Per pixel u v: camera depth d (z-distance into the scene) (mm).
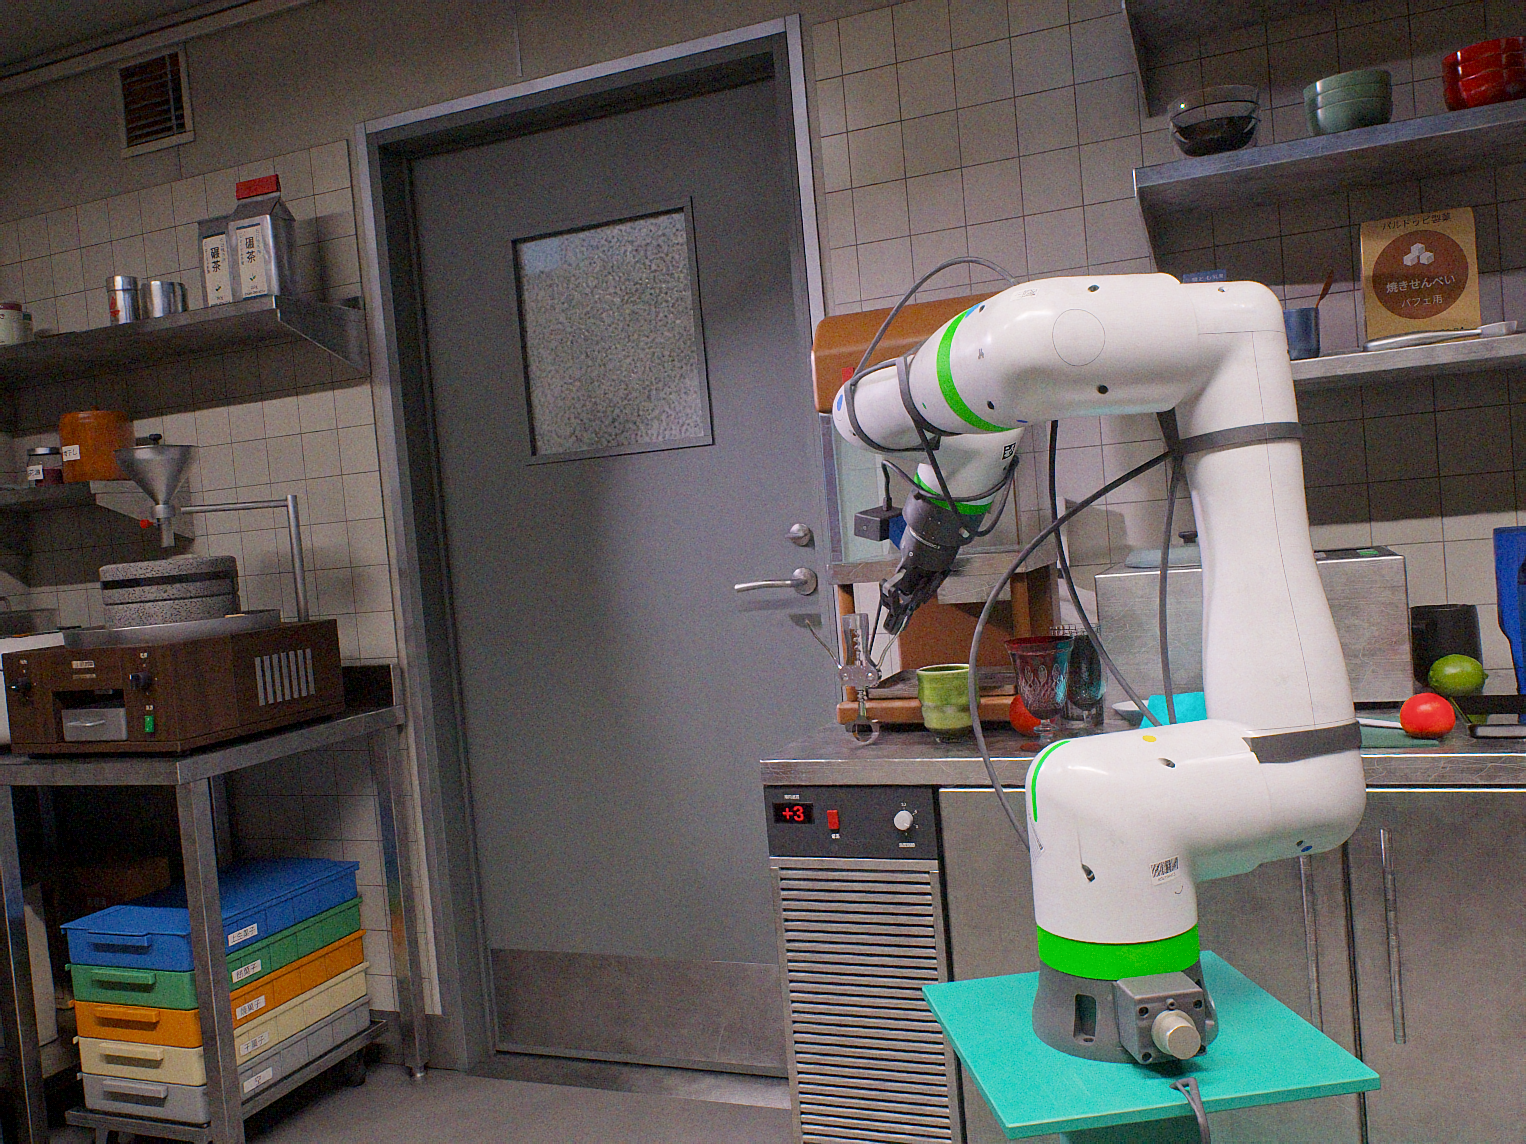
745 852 2549
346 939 2657
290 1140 2484
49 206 3032
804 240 2319
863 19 2248
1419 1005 1438
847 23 2260
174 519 2872
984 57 2173
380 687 2704
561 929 2727
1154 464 1168
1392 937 1404
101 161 2959
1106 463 2143
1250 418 1119
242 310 2491
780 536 2474
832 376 1840
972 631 2058
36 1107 2424
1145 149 2085
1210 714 1150
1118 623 1806
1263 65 2010
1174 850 1041
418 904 2753
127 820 3067
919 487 1594
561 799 2704
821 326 1875
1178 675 1781
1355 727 1107
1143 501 2125
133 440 2825
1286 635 1099
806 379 2335
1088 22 2105
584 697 2666
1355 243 1978
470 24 2559
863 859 1687
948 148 2207
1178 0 1876
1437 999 1431
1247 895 1500
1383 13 1942
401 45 2624
